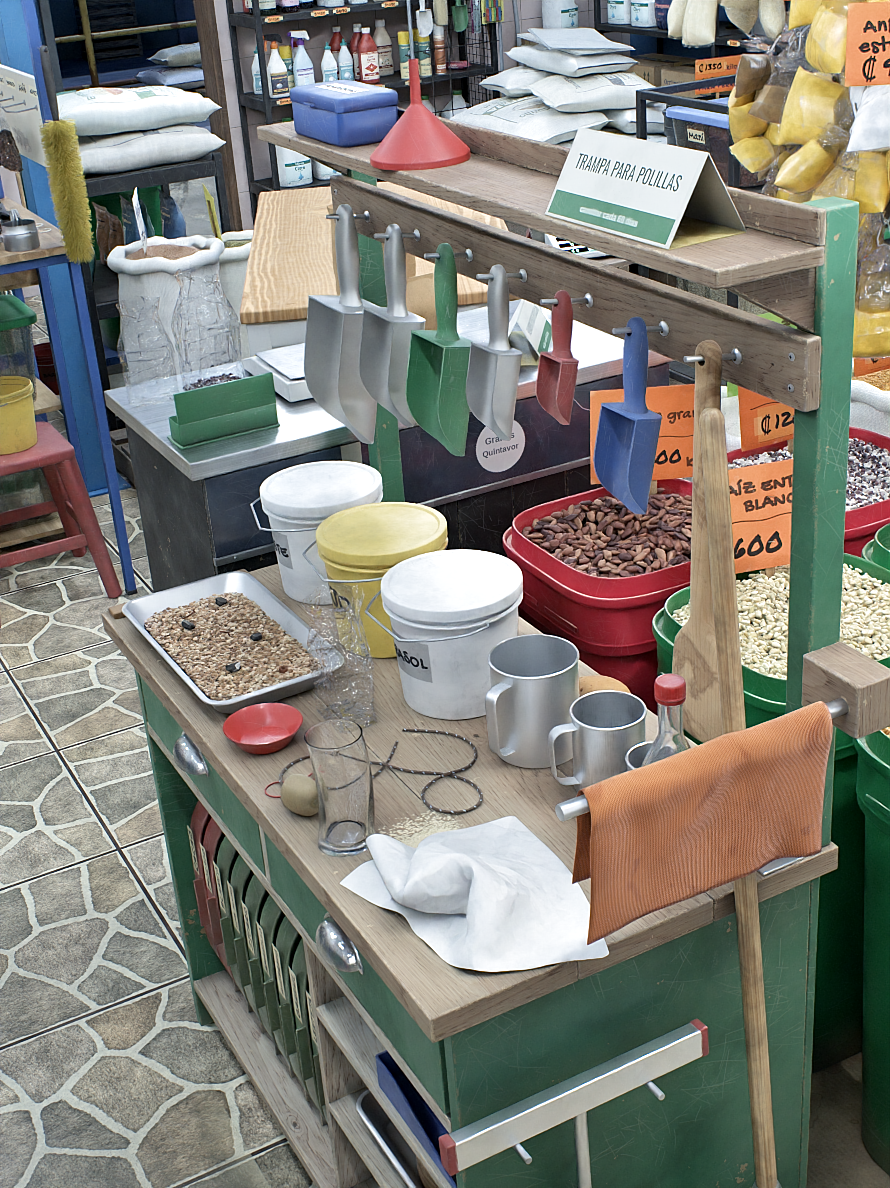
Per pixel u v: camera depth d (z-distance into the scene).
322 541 2.100
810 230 1.384
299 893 1.880
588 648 2.316
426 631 1.916
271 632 2.199
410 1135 1.825
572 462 2.726
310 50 7.346
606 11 8.018
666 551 2.380
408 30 7.543
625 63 6.908
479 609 1.895
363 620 2.112
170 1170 2.367
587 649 2.318
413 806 1.810
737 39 6.801
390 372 2.050
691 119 4.753
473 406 1.899
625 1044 1.664
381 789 1.847
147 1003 2.713
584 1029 1.624
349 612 2.119
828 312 1.415
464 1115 1.583
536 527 2.484
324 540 2.103
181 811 2.475
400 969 1.553
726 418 3.146
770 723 1.480
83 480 4.091
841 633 2.067
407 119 1.832
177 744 2.158
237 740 1.957
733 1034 1.746
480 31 7.291
